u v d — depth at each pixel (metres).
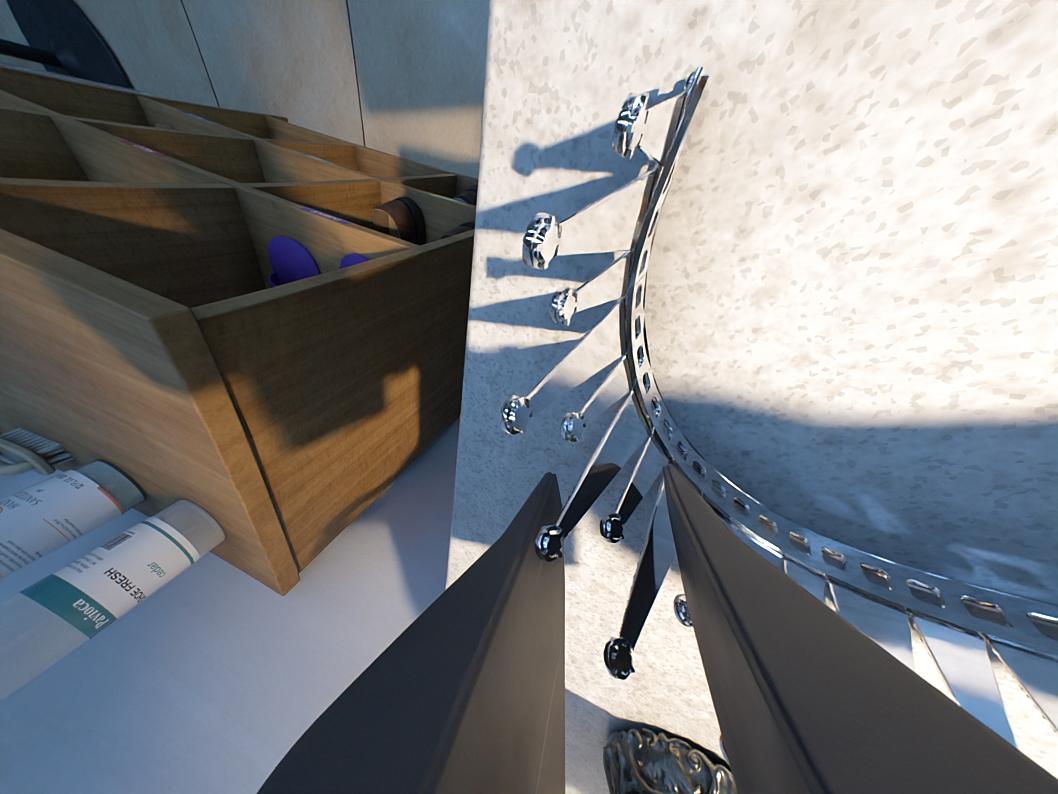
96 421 0.368
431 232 0.737
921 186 0.070
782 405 0.096
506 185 0.098
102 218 0.435
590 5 0.076
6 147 0.586
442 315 0.530
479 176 0.100
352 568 0.491
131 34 1.241
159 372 0.261
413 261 0.429
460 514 0.187
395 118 1.006
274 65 1.085
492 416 0.142
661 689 0.187
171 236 0.486
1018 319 0.074
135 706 0.380
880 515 0.101
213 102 1.233
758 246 0.082
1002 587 0.099
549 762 0.069
